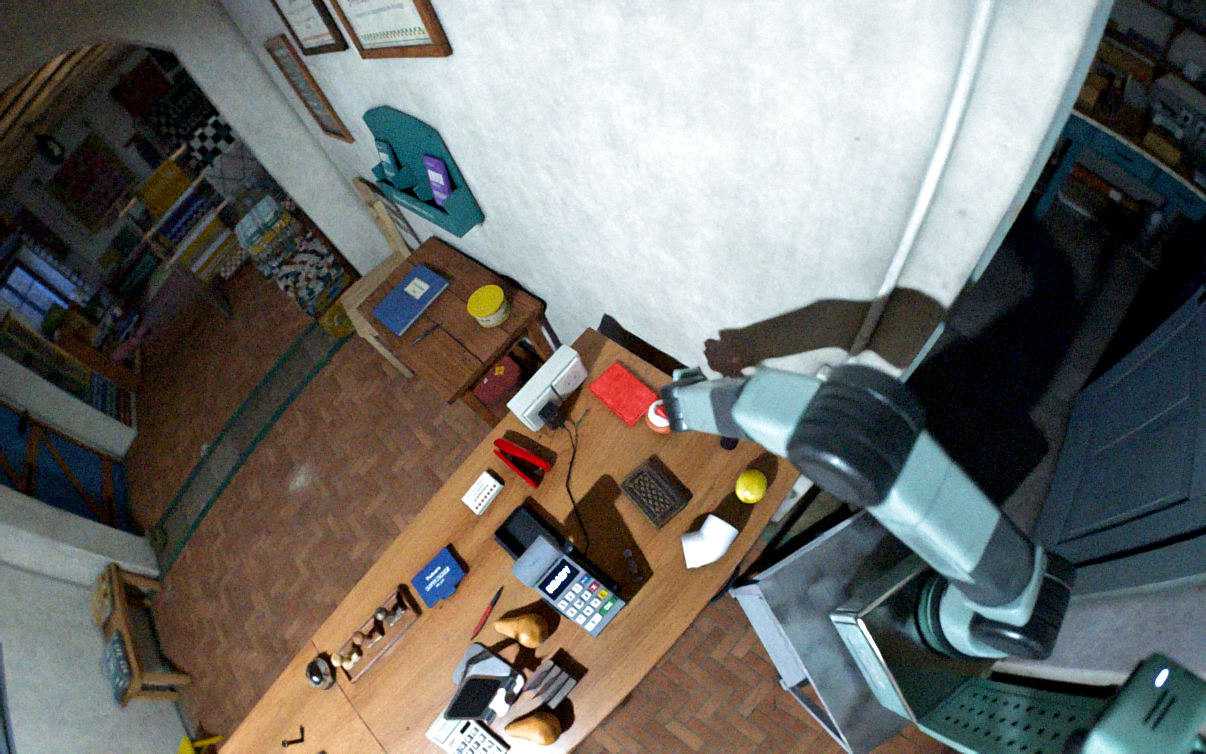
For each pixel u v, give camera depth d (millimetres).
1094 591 726
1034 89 188
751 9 305
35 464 1732
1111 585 667
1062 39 145
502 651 790
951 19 198
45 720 716
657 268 804
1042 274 1802
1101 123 1193
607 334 1279
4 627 815
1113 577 675
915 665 454
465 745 687
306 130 1839
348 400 2419
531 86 598
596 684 727
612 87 503
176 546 2216
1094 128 1262
